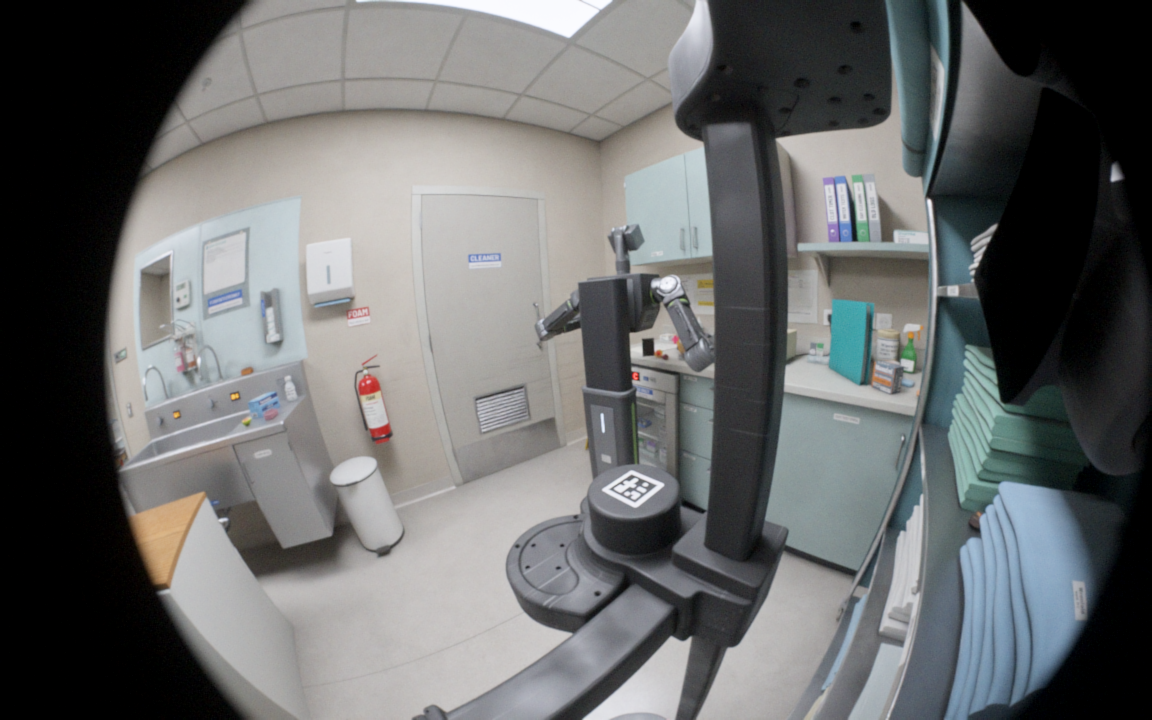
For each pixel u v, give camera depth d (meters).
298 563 0.851
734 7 0.056
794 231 1.409
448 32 0.752
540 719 0.098
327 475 1.144
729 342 0.167
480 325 1.956
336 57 0.520
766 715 0.497
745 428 0.171
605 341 1.143
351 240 1.269
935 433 0.519
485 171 1.777
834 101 0.104
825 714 0.233
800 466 1.104
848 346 1.052
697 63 0.106
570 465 2.261
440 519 1.564
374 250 1.387
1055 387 0.148
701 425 1.457
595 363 1.192
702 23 0.085
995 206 0.327
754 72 0.095
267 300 0.926
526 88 1.426
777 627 0.852
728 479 0.185
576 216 2.361
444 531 1.464
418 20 0.589
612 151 2.293
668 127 1.845
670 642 0.873
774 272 0.144
